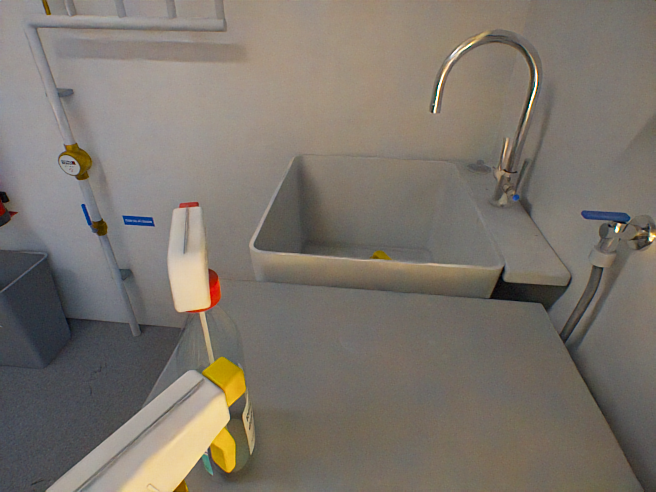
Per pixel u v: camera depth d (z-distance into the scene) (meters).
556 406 0.482
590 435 0.451
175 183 1.368
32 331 1.481
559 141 0.784
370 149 1.225
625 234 0.533
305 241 1.346
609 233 0.535
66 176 1.400
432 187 1.206
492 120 1.139
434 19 1.018
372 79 1.113
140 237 1.515
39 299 1.496
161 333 1.742
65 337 1.670
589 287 0.590
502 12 0.994
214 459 0.212
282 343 0.563
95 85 1.209
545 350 0.558
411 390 0.499
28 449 1.296
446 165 1.166
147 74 1.174
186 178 1.352
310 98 1.160
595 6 0.692
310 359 0.539
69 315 1.810
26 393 1.476
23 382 1.517
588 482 0.407
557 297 0.749
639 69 0.569
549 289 0.782
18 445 1.307
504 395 0.494
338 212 1.283
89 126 1.286
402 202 1.241
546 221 0.814
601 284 0.620
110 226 1.502
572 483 0.406
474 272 0.714
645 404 0.513
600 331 0.615
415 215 1.259
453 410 0.476
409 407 0.478
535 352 0.555
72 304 1.767
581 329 0.665
